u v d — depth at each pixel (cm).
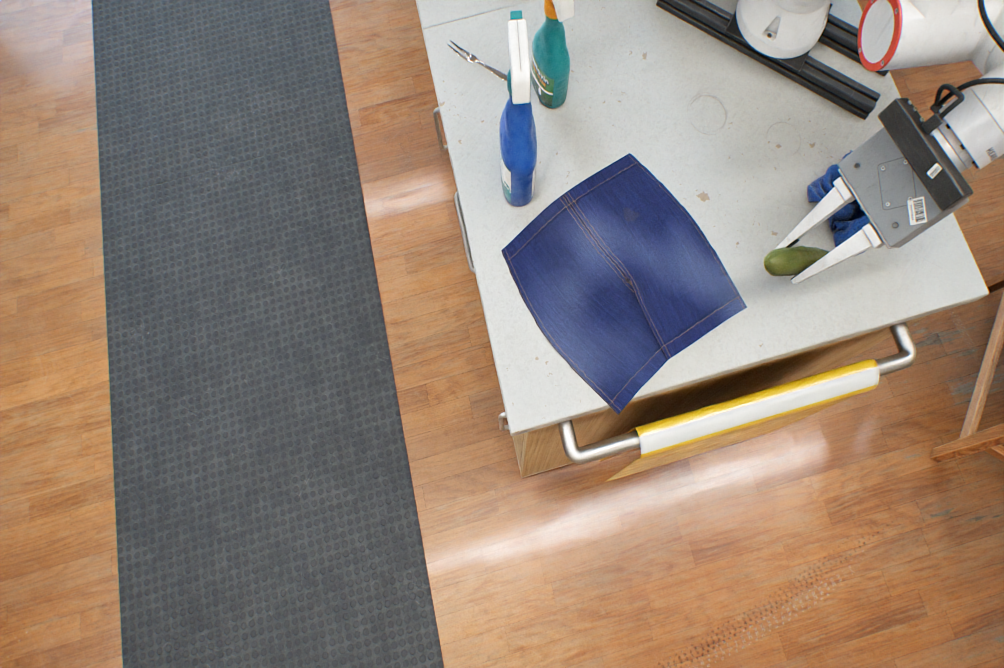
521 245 98.6
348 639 166.0
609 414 107.3
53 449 182.2
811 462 174.8
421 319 189.3
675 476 174.9
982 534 168.5
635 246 97.8
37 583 172.5
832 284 95.7
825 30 104.6
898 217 74.7
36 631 169.2
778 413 99.5
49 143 209.5
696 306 95.0
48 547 174.9
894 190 74.8
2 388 187.5
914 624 163.2
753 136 102.7
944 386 179.2
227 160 205.3
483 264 98.2
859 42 76.3
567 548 170.7
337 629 166.7
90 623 169.3
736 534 170.4
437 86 107.1
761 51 102.4
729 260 97.2
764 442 176.6
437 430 180.3
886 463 174.1
